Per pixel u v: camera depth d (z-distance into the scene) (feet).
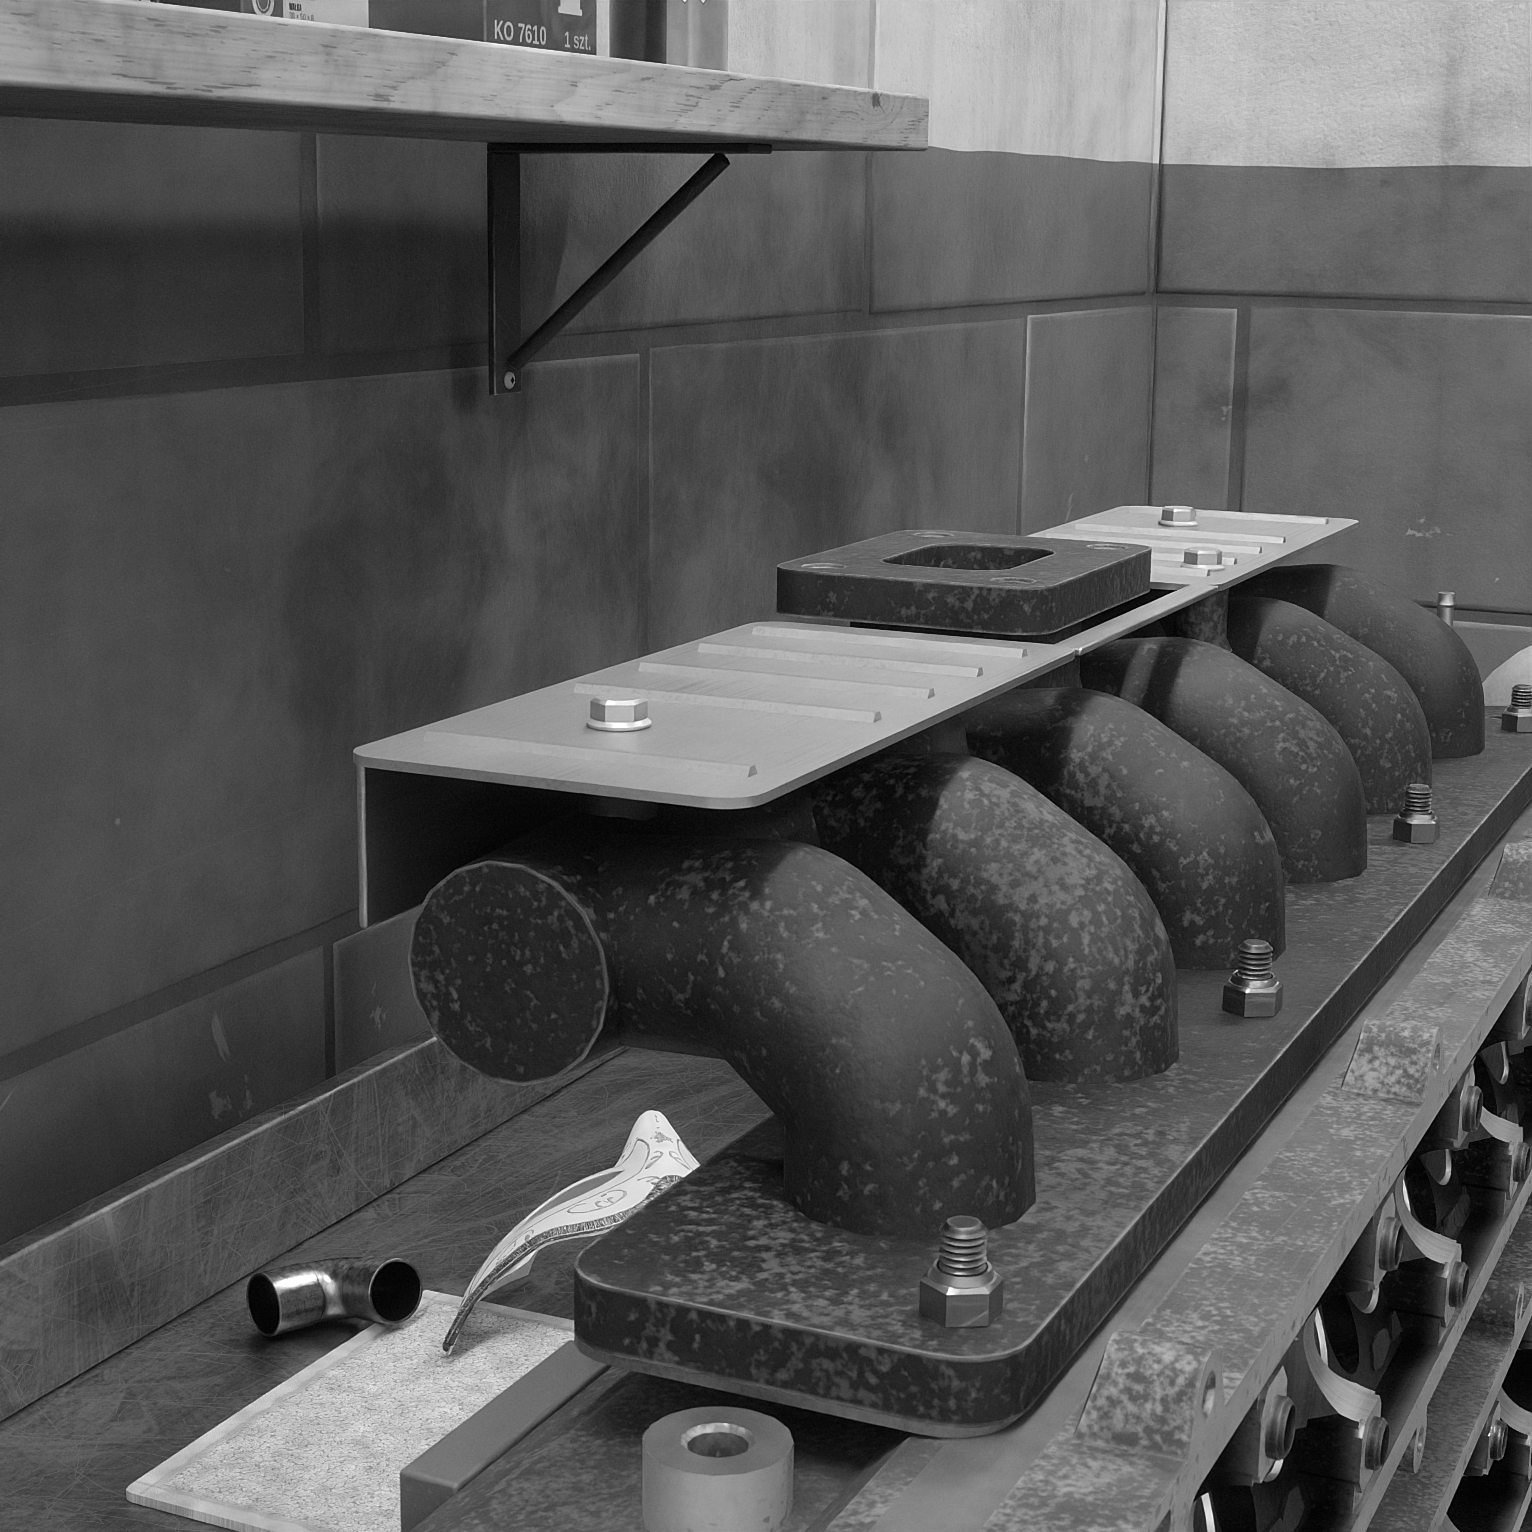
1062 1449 1.326
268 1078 3.640
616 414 4.379
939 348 5.702
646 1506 1.338
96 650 3.212
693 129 3.240
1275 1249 1.587
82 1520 2.805
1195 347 7.098
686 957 1.556
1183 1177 1.615
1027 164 6.088
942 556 2.377
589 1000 1.591
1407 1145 1.807
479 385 3.971
